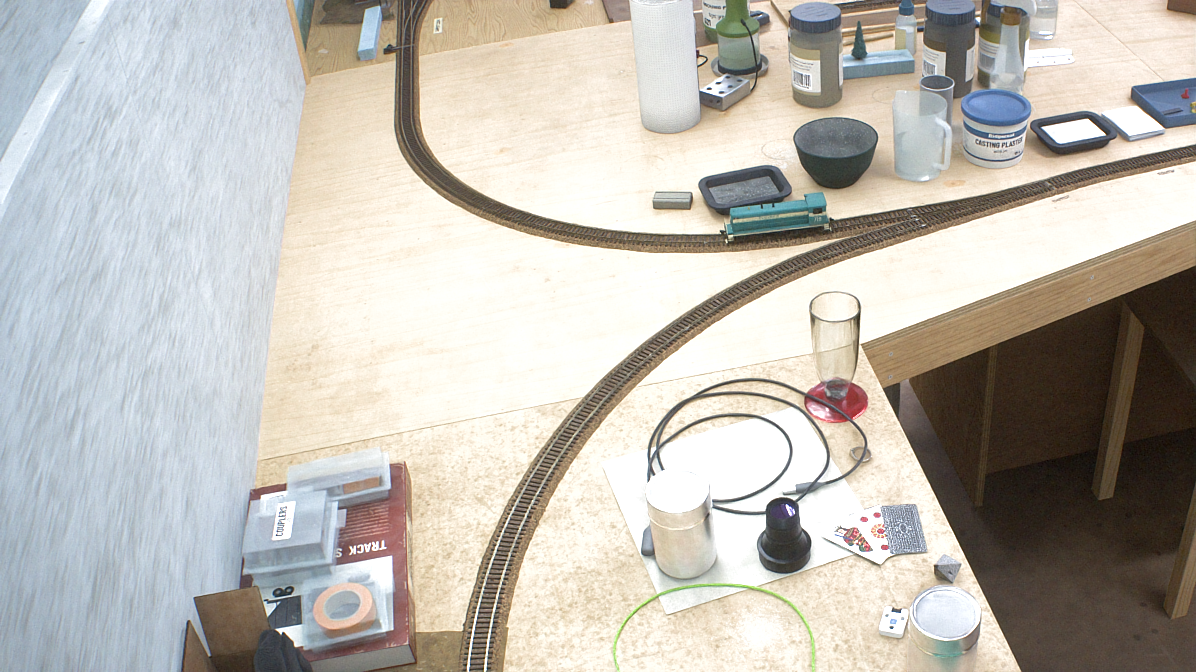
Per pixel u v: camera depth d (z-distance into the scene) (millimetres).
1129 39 2264
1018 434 2704
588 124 2038
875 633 1227
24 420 780
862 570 1291
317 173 1954
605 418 1478
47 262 865
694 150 1959
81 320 923
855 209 1815
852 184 1863
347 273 1728
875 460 1415
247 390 1446
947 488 2866
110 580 889
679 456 1424
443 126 2056
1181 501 2813
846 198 1839
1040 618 2568
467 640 1220
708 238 1757
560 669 1199
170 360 1153
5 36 867
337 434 1466
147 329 1095
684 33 1905
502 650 1215
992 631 1225
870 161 1838
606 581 1285
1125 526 2760
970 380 2677
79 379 900
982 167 1902
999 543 2732
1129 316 2489
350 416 1491
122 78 1110
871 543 1314
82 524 854
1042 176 1880
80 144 971
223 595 1067
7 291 782
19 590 722
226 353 1375
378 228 1816
